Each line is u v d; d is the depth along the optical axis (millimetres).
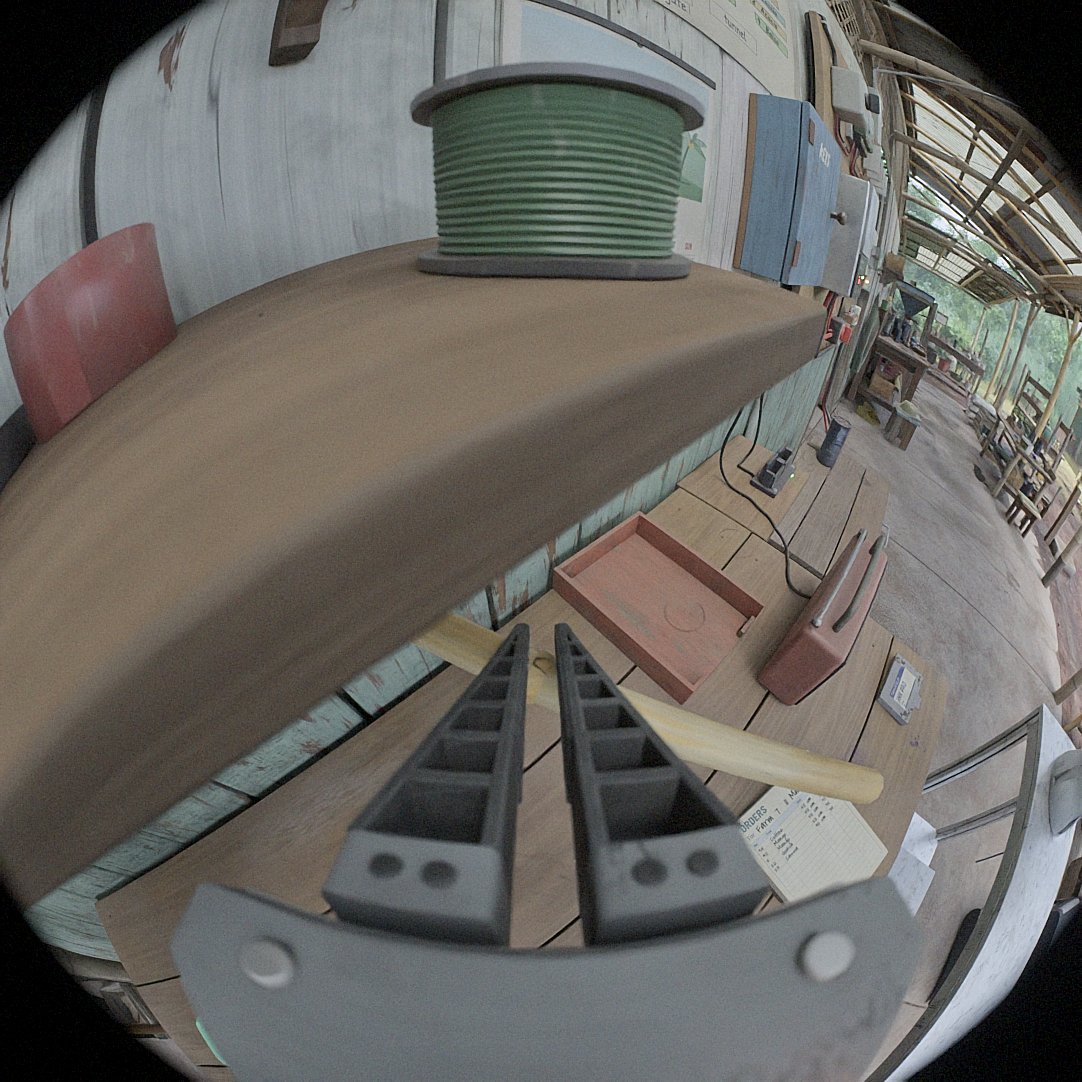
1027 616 1240
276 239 132
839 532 1085
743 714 428
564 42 115
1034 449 1726
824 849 286
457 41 91
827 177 317
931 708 388
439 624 147
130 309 55
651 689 458
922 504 1941
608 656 490
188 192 76
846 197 434
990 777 723
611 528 626
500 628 516
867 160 476
